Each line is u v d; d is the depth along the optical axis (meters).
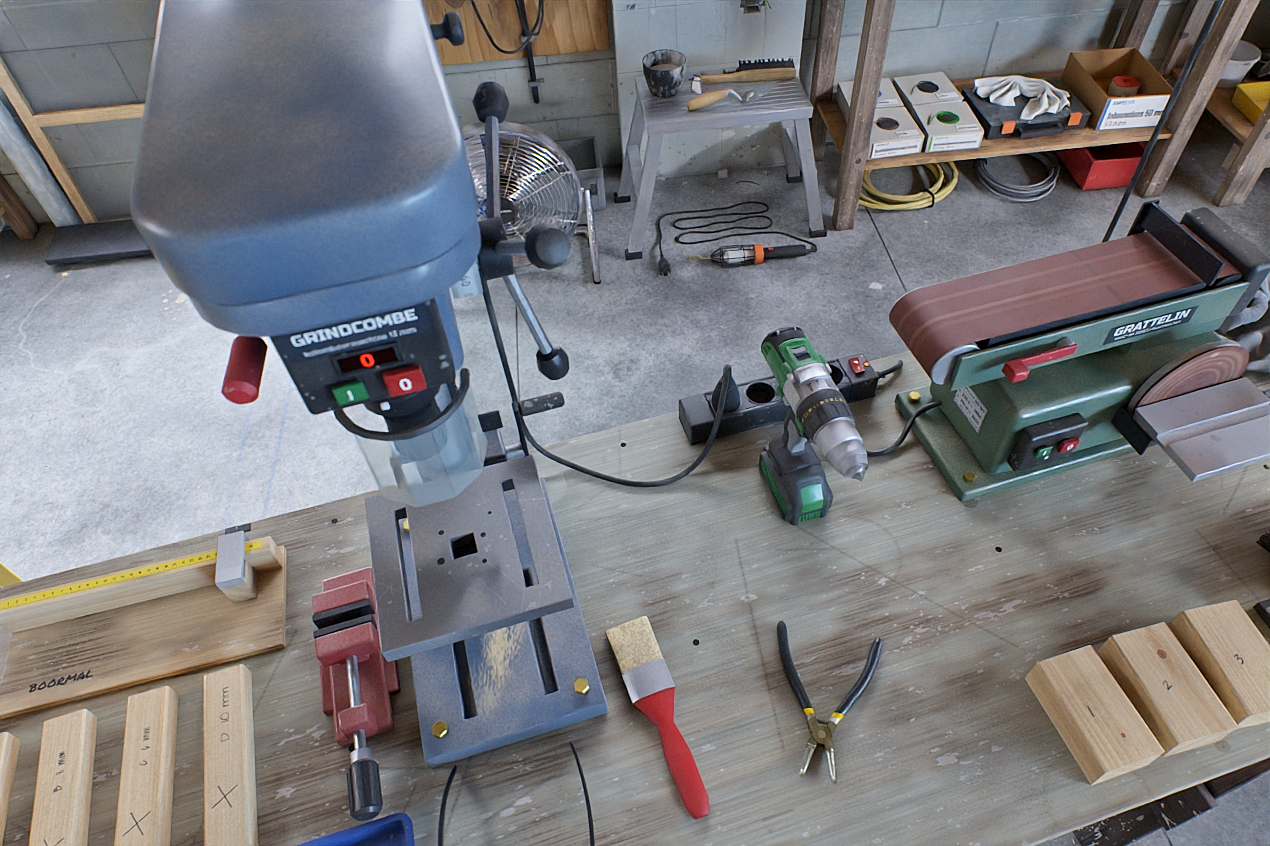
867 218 2.838
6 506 2.207
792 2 2.603
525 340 2.527
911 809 0.862
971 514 1.085
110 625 1.018
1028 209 2.835
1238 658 0.905
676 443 1.178
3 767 0.904
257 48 0.532
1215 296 1.000
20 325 2.659
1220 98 2.828
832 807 0.866
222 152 0.457
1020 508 1.088
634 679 0.945
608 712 0.939
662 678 0.945
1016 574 1.028
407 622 0.783
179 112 0.486
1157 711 0.875
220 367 2.504
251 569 1.035
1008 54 2.933
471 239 0.489
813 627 0.994
